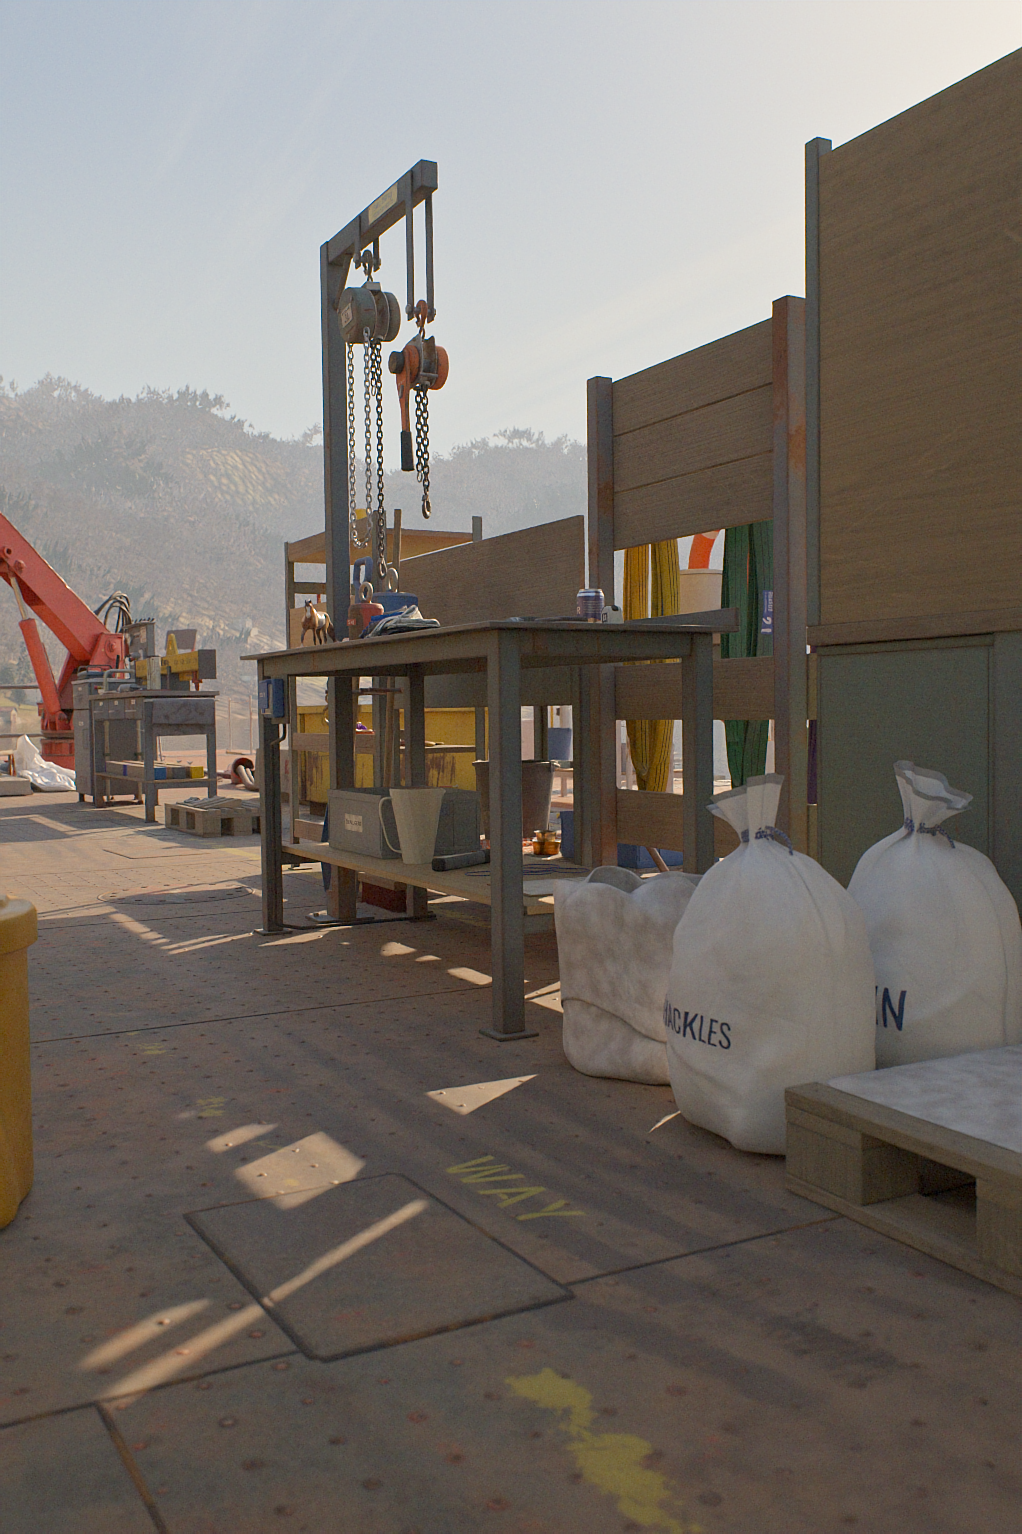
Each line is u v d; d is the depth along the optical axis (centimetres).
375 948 369.9
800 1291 149.0
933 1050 204.8
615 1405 125.1
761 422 294.0
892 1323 140.9
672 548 338.9
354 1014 289.1
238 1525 107.3
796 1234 165.3
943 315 240.1
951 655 242.7
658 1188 181.6
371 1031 273.3
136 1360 135.0
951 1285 150.0
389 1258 158.3
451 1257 158.3
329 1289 150.0
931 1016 204.3
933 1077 182.5
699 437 313.8
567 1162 192.4
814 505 270.9
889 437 252.6
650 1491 111.3
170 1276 155.1
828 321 266.2
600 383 343.5
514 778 264.9
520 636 265.7
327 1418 123.4
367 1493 111.5
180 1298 149.2
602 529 345.1
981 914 204.7
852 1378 129.5
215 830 713.8
